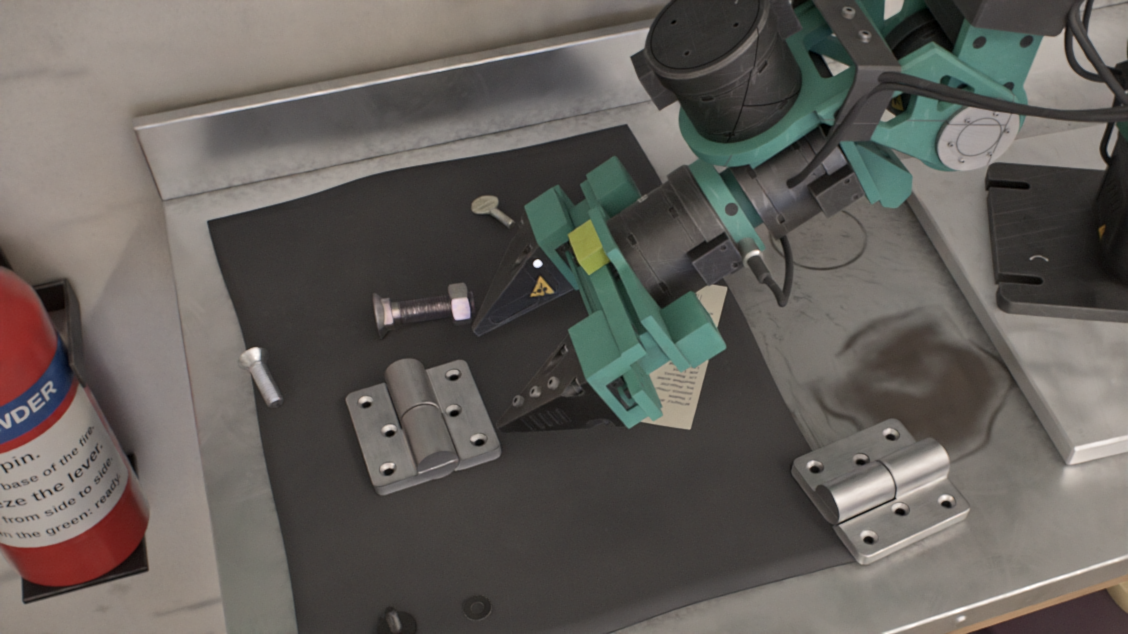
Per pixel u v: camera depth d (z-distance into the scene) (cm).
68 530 86.6
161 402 97.3
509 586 61.9
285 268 76.2
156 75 76.6
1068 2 54.3
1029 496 66.2
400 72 79.6
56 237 82.8
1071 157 81.7
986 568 63.3
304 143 80.7
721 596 62.1
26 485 81.8
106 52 74.4
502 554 63.2
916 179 80.1
